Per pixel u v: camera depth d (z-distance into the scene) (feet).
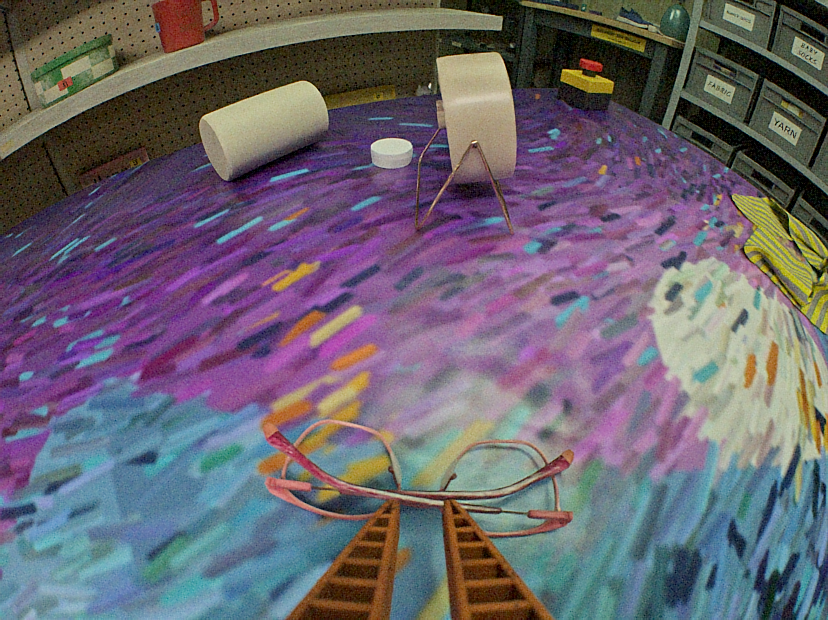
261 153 1.050
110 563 0.373
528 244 0.869
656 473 0.489
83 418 0.537
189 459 0.511
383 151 1.094
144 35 1.652
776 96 2.294
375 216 0.941
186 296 0.753
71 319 0.704
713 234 0.952
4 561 0.297
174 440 0.530
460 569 0.247
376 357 0.652
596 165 1.205
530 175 1.114
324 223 0.923
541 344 0.670
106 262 0.847
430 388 0.611
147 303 0.739
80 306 0.734
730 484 0.452
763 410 0.538
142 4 1.485
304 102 1.068
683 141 1.557
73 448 0.493
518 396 0.598
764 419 0.524
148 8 1.531
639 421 0.554
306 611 0.192
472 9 7.663
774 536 0.362
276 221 0.935
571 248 0.864
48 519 0.391
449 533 0.310
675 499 0.454
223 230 0.916
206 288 0.769
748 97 2.624
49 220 1.054
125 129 2.023
